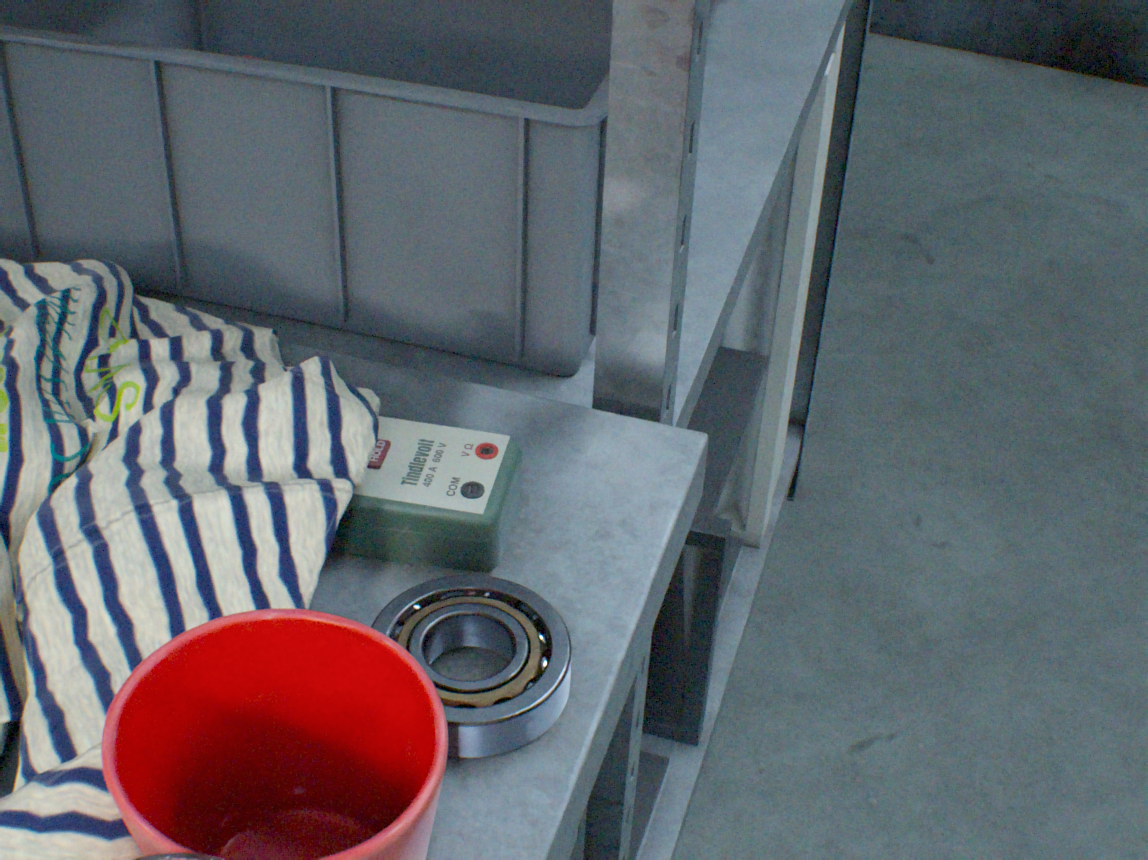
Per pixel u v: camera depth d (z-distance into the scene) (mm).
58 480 641
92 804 491
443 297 878
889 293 2363
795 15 1289
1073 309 2350
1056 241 2503
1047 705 1728
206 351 752
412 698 499
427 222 850
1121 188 2653
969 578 1887
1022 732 1697
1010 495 2009
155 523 588
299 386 674
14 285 790
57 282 785
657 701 1568
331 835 549
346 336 914
